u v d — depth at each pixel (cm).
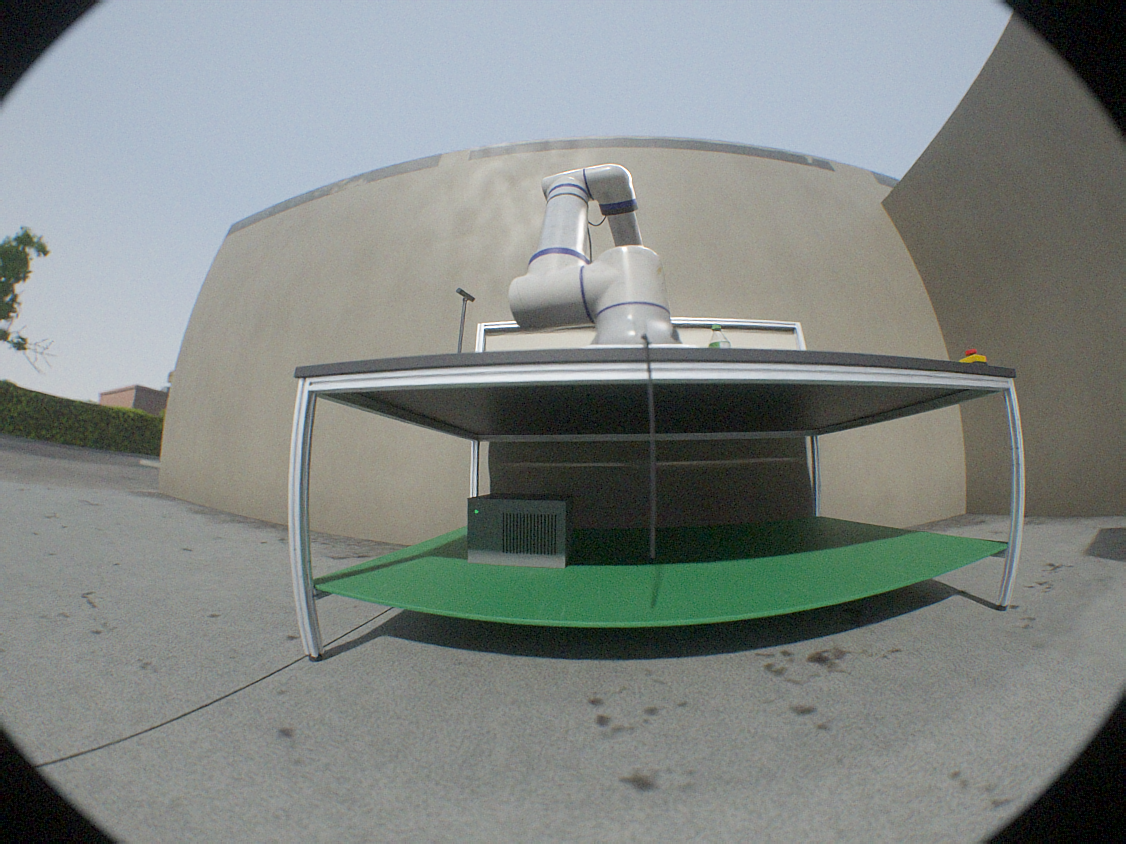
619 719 48.2
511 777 31.5
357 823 15.6
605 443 207.3
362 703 47.0
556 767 34.4
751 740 34.9
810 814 13.0
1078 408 60.6
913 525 167.3
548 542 101.0
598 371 64.7
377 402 100.1
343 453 226.7
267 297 270.4
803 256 214.8
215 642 51.5
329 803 17.9
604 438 185.0
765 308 210.9
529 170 259.2
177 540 121.2
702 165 241.8
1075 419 63.2
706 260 222.5
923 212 166.7
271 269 278.8
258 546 150.7
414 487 215.8
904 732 20.8
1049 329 78.4
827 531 119.7
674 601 67.2
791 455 191.5
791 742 31.0
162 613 52.8
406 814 19.9
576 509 201.9
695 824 17.9
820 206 221.8
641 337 62.8
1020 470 44.6
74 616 26.1
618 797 26.3
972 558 46.9
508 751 38.5
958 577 70.6
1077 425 61.4
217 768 15.0
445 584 79.4
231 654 49.4
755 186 231.9
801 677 51.1
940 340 187.0
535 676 66.5
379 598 64.5
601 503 200.9
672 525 193.3
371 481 220.2
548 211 93.1
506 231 246.1
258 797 13.4
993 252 110.0
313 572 127.7
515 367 65.8
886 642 52.8
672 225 231.3
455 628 92.4
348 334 245.4
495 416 127.9
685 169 242.3
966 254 137.7
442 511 210.8
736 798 21.4
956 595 59.3
